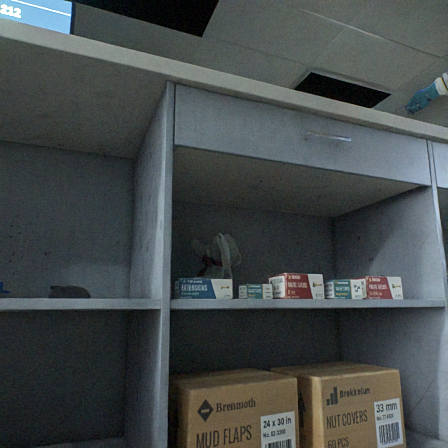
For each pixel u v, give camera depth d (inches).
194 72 37.96
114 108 42.77
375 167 46.41
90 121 45.61
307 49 147.50
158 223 36.94
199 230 58.70
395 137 48.72
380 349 56.39
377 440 41.39
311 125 43.65
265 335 59.88
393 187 51.18
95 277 51.61
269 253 62.78
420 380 49.67
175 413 36.43
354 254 62.94
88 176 53.63
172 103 37.28
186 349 54.67
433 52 150.05
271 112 41.77
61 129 47.51
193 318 55.87
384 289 45.45
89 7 123.62
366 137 46.72
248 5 125.97
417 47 147.08
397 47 146.95
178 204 58.12
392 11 129.19
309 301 39.58
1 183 49.20
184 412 34.48
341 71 161.32
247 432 35.85
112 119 45.20
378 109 192.23
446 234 80.21
